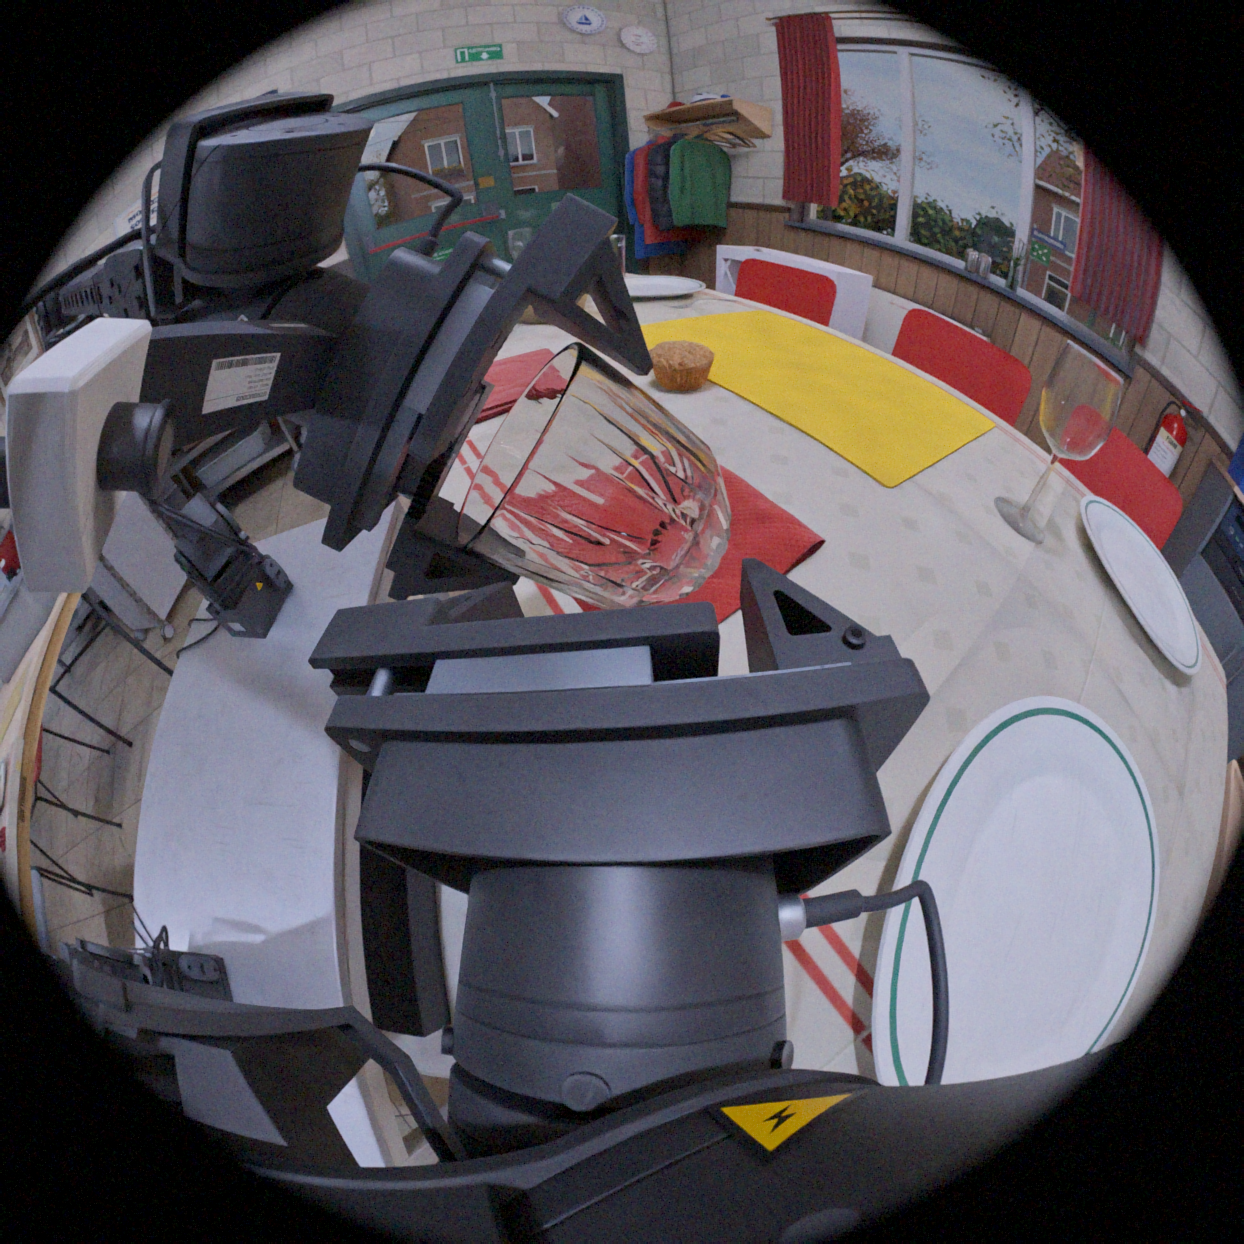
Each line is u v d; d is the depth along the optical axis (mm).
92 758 858
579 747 60
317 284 84
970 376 643
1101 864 98
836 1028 105
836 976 122
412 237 1615
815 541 259
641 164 1634
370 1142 103
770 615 103
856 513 292
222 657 432
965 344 615
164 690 1097
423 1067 365
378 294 83
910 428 374
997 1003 79
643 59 1046
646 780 55
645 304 715
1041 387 1026
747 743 57
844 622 97
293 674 409
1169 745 118
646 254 2277
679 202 1726
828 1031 105
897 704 54
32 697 259
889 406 407
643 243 2201
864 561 262
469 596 115
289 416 106
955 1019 84
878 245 1329
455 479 352
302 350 79
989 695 192
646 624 71
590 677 68
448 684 71
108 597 1006
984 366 598
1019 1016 67
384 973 407
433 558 163
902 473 320
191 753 342
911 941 111
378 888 491
